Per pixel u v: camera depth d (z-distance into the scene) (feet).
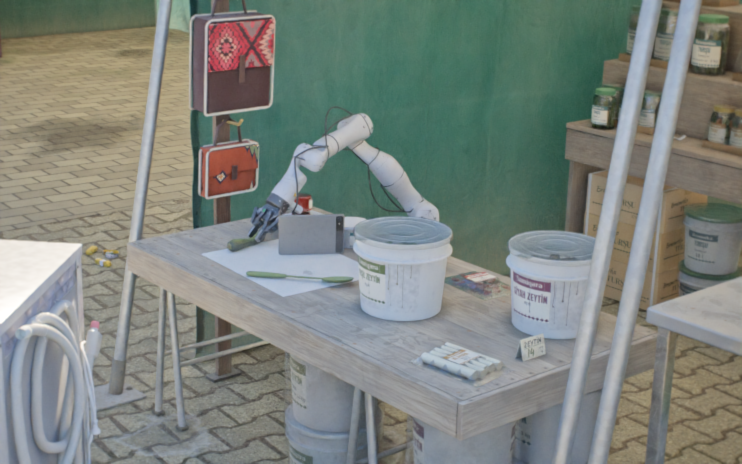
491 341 11.047
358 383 10.768
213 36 13.493
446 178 17.592
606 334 11.272
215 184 14.257
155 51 13.907
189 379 15.155
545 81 18.418
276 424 14.040
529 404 10.321
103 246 20.027
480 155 17.950
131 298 14.425
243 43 13.769
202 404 14.494
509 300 12.058
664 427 10.490
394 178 14.736
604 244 9.339
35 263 10.136
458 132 17.518
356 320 11.455
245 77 13.954
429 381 10.190
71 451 10.023
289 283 12.363
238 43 13.727
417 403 10.206
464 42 17.229
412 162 17.096
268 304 11.797
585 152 17.857
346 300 11.950
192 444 13.539
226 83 13.822
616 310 17.779
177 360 13.663
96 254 19.627
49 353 9.999
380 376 10.518
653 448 10.534
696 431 14.154
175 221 21.434
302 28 15.417
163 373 14.027
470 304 11.927
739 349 9.620
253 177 14.594
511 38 17.785
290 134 15.691
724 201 22.167
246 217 15.460
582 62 18.773
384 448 13.562
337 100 15.973
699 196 17.744
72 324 10.401
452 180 17.674
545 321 11.086
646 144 16.998
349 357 10.803
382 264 11.302
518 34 17.839
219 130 14.319
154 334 16.505
